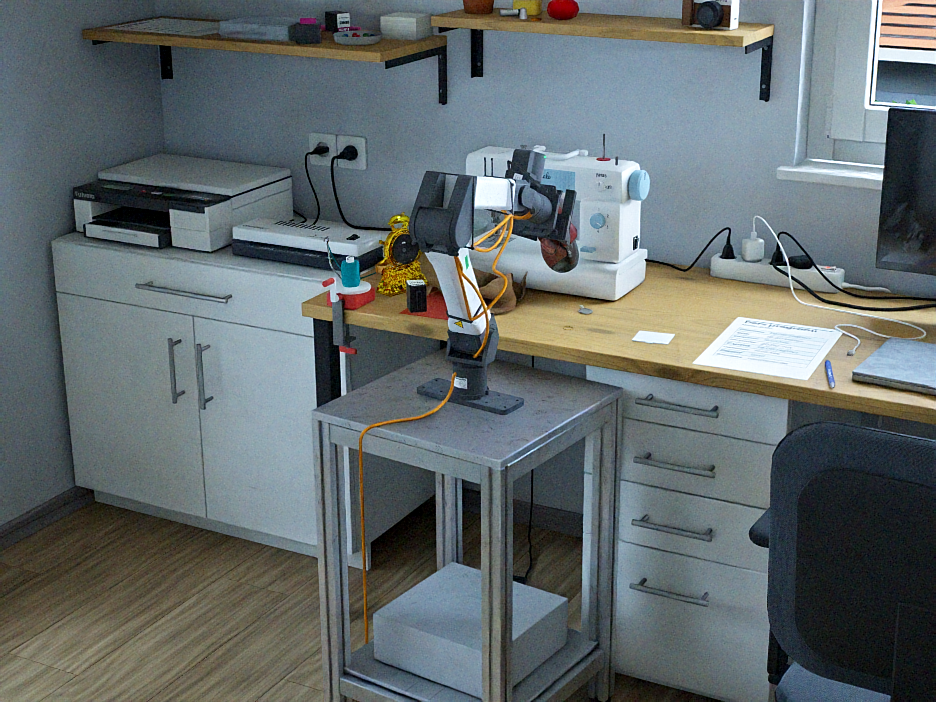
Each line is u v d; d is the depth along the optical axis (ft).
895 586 6.514
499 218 10.838
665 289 10.560
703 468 9.402
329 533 9.227
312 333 11.149
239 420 11.735
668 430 9.440
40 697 10.183
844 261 10.704
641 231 11.377
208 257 11.624
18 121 11.717
